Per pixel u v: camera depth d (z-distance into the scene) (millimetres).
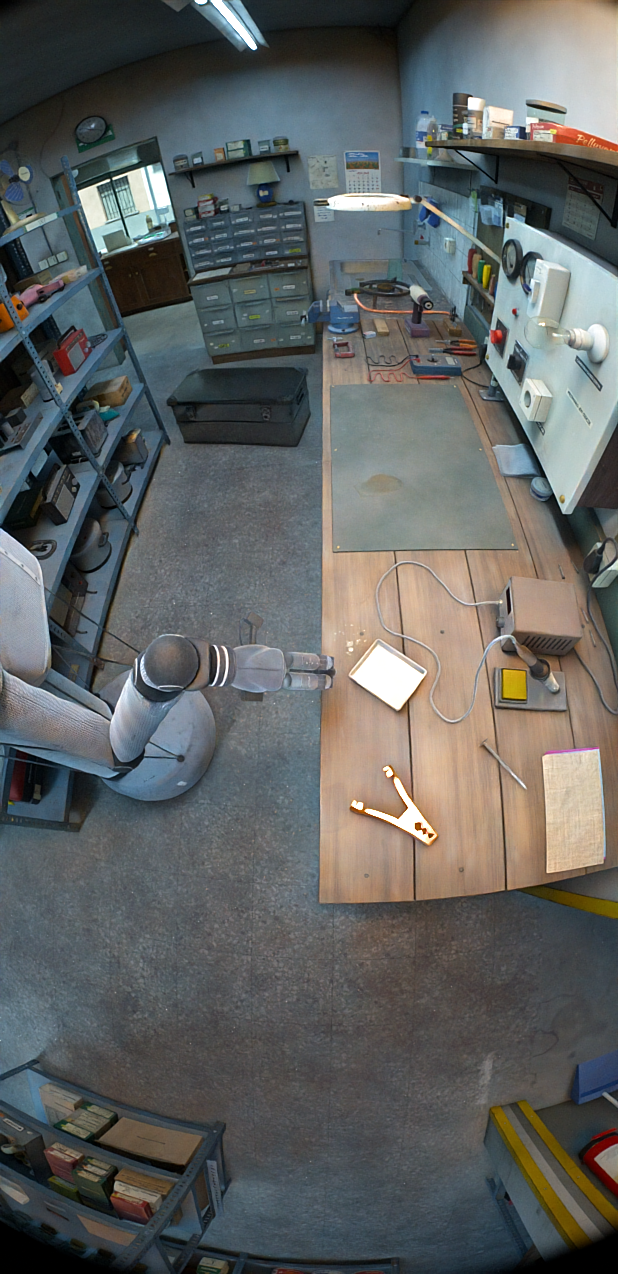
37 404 1488
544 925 1155
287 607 1908
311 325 2779
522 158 595
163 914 1299
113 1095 814
